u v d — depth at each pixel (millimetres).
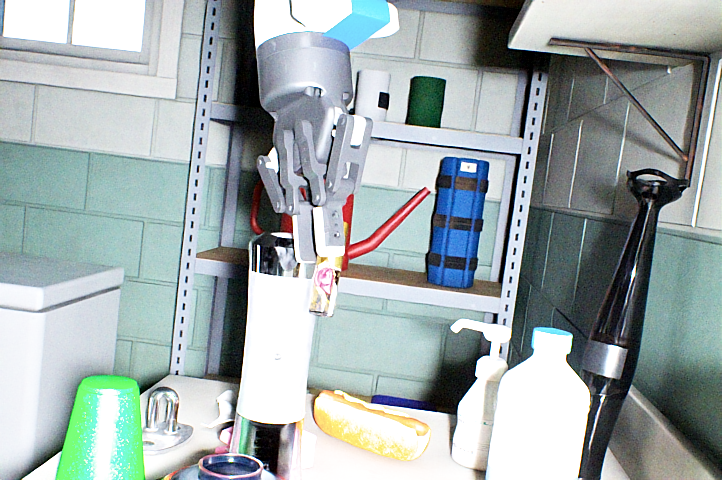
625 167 1224
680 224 928
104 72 2523
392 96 2464
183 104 2524
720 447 724
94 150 2567
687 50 876
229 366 2590
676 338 884
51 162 2579
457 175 2157
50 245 2605
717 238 810
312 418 1005
